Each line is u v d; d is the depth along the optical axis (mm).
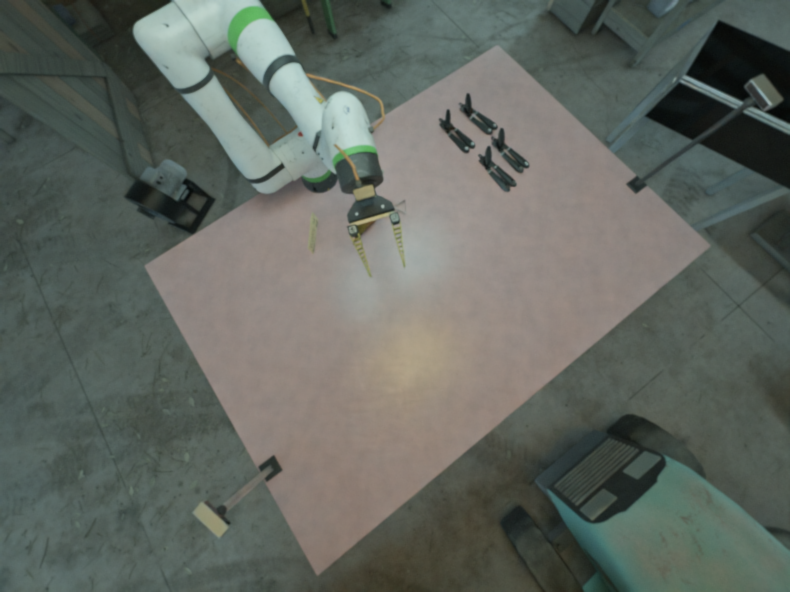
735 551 833
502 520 1501
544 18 2431
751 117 1314
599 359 1800
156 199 1687
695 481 948
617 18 2197
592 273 1154
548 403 1746
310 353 1098
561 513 1227
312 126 724
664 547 872
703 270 1920
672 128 1524
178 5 650
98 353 1851
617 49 2346
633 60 2263
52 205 2096
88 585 1569
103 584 1570
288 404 1058
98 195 2109
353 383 1072
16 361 1847
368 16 2463
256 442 1031
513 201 1230
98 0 2548
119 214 2072
